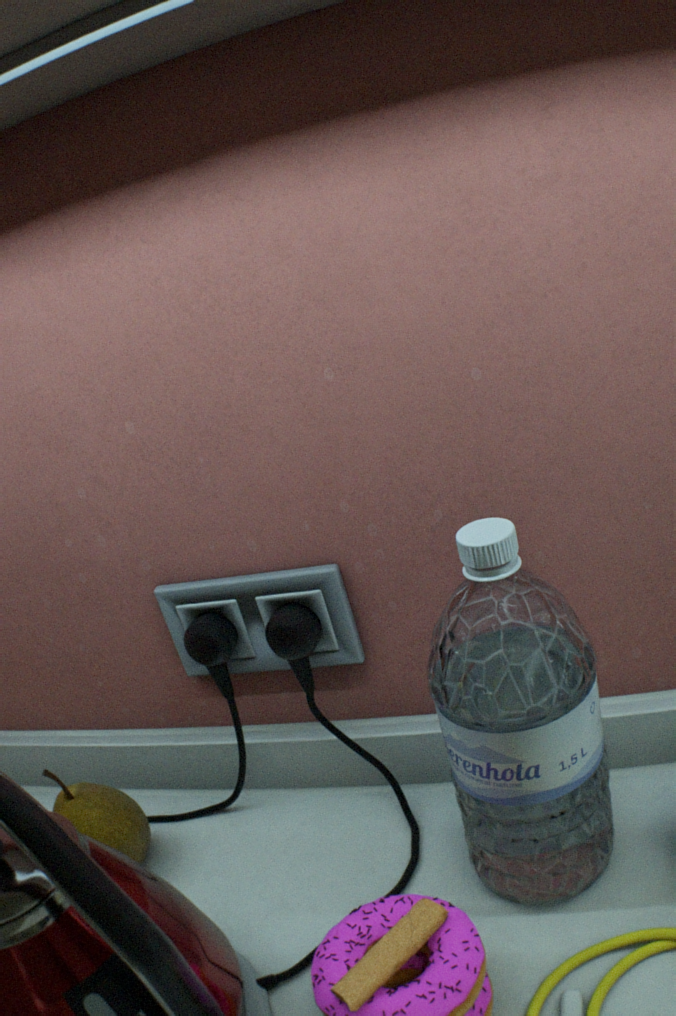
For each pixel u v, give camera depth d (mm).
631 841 542
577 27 416
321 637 626
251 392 565
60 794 619
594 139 443
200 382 571
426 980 410
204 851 652
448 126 460
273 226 511
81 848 361
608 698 604
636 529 542
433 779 655
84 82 462
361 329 528
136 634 685
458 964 414
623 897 498
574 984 447
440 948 430
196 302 546
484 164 465
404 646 626
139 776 739
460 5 426
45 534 663
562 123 443
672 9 397
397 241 498
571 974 455
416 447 554
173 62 477
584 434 523
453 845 591
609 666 592
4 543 678
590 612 577
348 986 407
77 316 570
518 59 433
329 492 584
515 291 494
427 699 643
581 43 420
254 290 533
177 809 712
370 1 436
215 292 540
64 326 576
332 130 476
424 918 440
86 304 565
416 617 612
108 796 622
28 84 416
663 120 427
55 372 594
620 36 412
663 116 426
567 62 427
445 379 529
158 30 393
